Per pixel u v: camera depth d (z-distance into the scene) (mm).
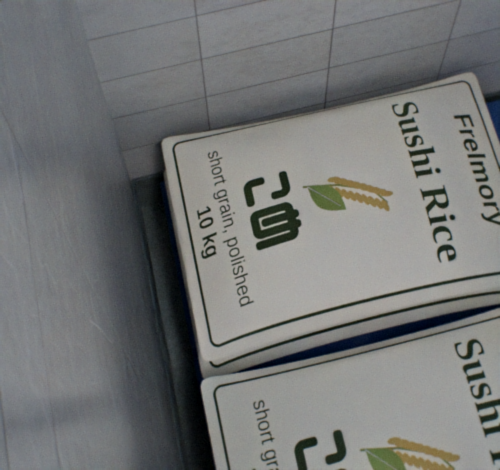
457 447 1203
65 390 501
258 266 1297
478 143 1397
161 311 1616
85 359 602
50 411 446
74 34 1027
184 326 1606
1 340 371
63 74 821
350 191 1323
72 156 763
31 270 470
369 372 1252
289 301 1283
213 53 1320
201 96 1414
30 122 567
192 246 1336
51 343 486
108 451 625
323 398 1237
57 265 561
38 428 410
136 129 1451
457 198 1341
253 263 1300
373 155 1351
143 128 1454
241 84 1412
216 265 1312
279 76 1420
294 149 1358
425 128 1383
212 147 1384
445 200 1335
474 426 1218
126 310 991
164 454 1127
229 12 1244
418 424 1215
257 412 1244
